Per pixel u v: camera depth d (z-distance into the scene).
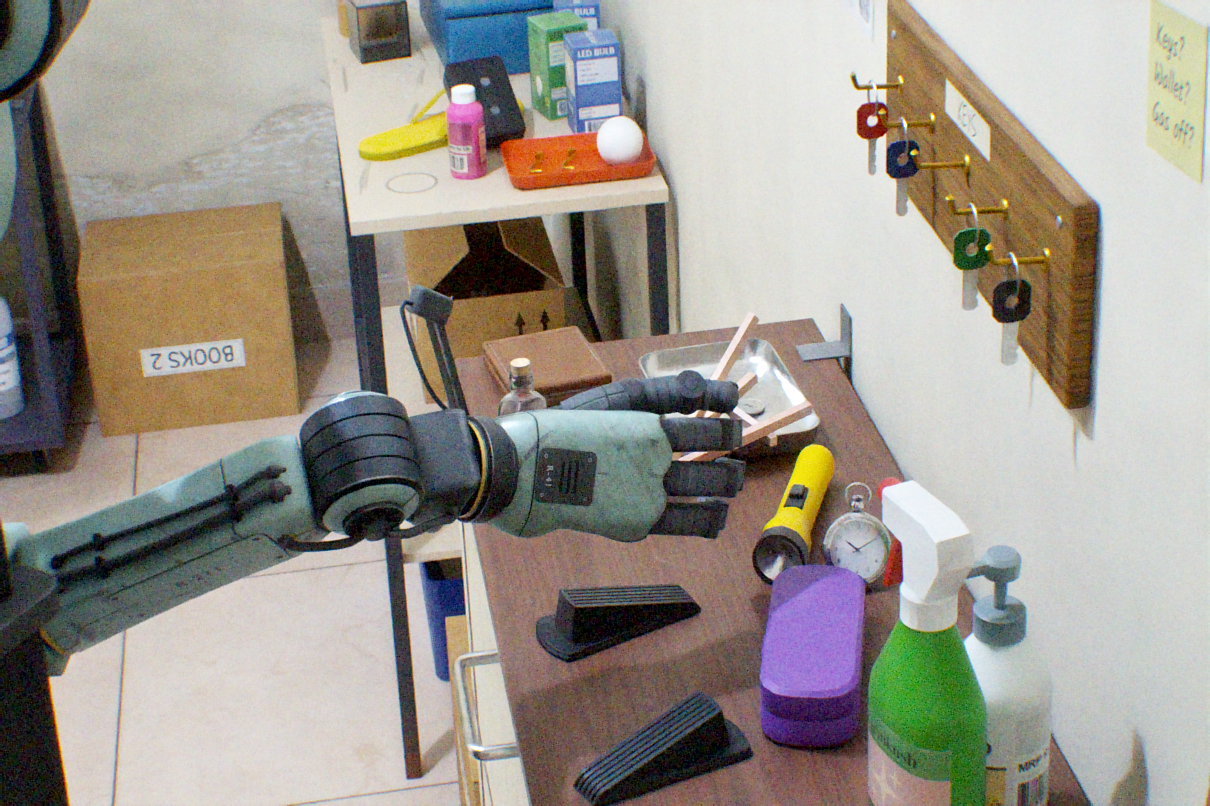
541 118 3.080
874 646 1.585
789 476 1.808
